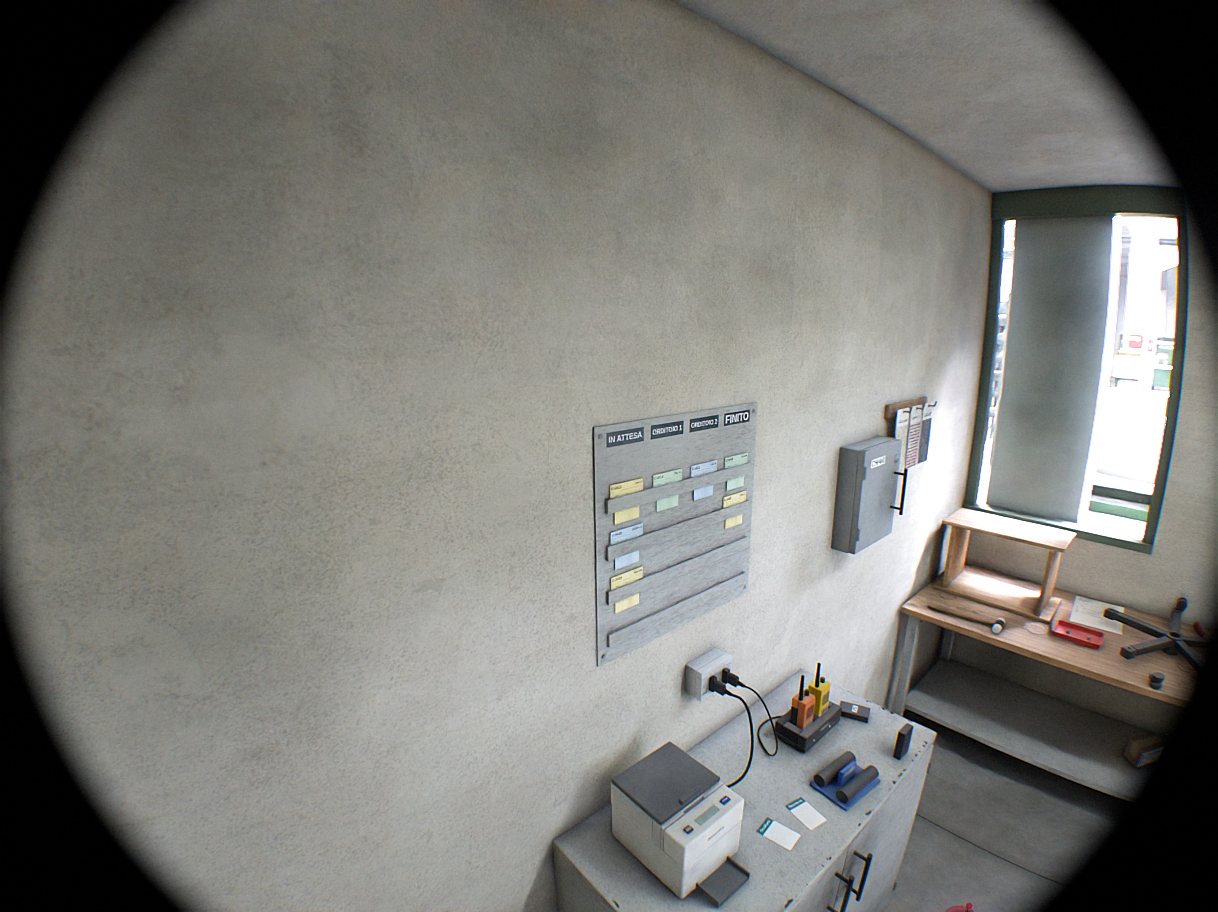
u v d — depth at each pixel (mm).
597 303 996
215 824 699
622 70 943
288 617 739
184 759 666
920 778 1432
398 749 882
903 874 1759
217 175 597
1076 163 1751
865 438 1790
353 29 657
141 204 551
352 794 838
